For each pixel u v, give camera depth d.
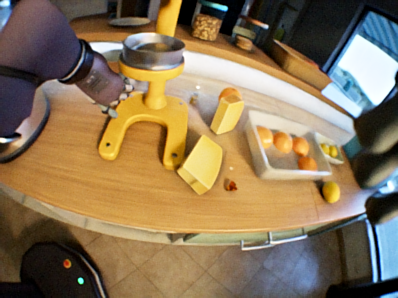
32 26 0.051
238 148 0.432
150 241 0.899
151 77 0.216
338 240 1.323
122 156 0.329
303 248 1.204
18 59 0.055
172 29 0.261
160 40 0.256
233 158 0.408
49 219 0.796
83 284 0.510
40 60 0.080
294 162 0.467
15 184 0.196
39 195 0.216
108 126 0.336
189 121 0.442
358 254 0.981
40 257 0.474
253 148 0.449
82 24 0.435
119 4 2.659
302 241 1.247
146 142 0.366
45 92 0.362
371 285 0.519
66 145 0.298
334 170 0.518
